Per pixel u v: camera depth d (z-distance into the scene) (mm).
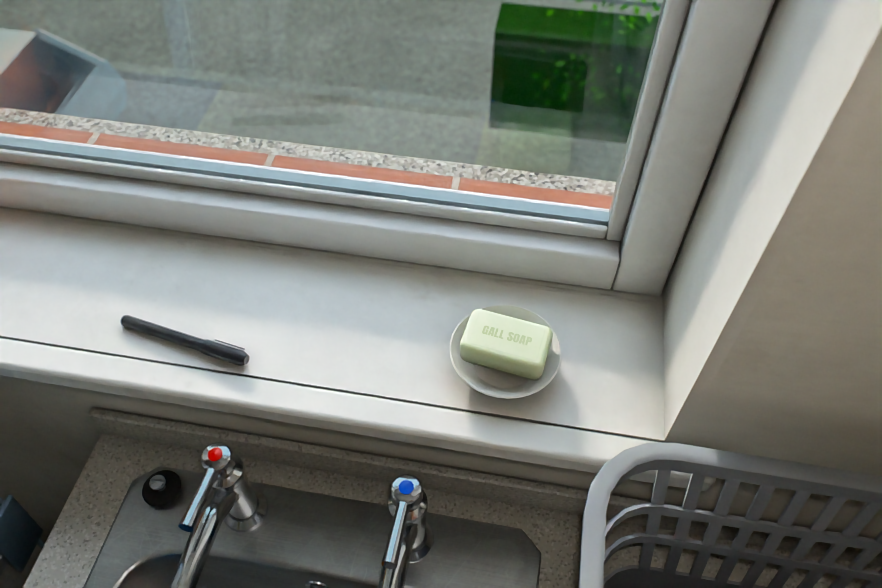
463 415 669
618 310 742
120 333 726
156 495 787
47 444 939
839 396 556
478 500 797
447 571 748
